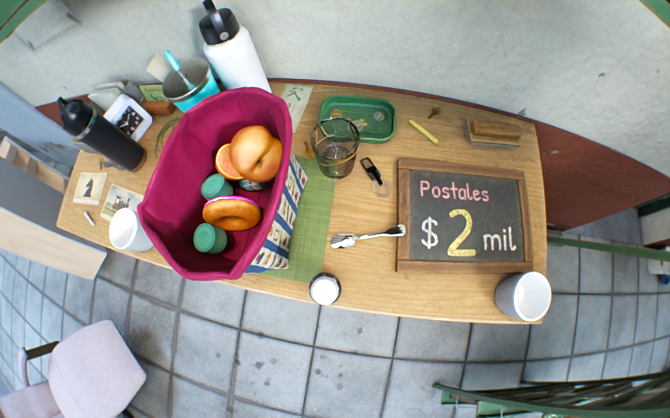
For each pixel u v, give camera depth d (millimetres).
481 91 505
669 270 967
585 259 1240
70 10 310
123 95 497
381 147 536
